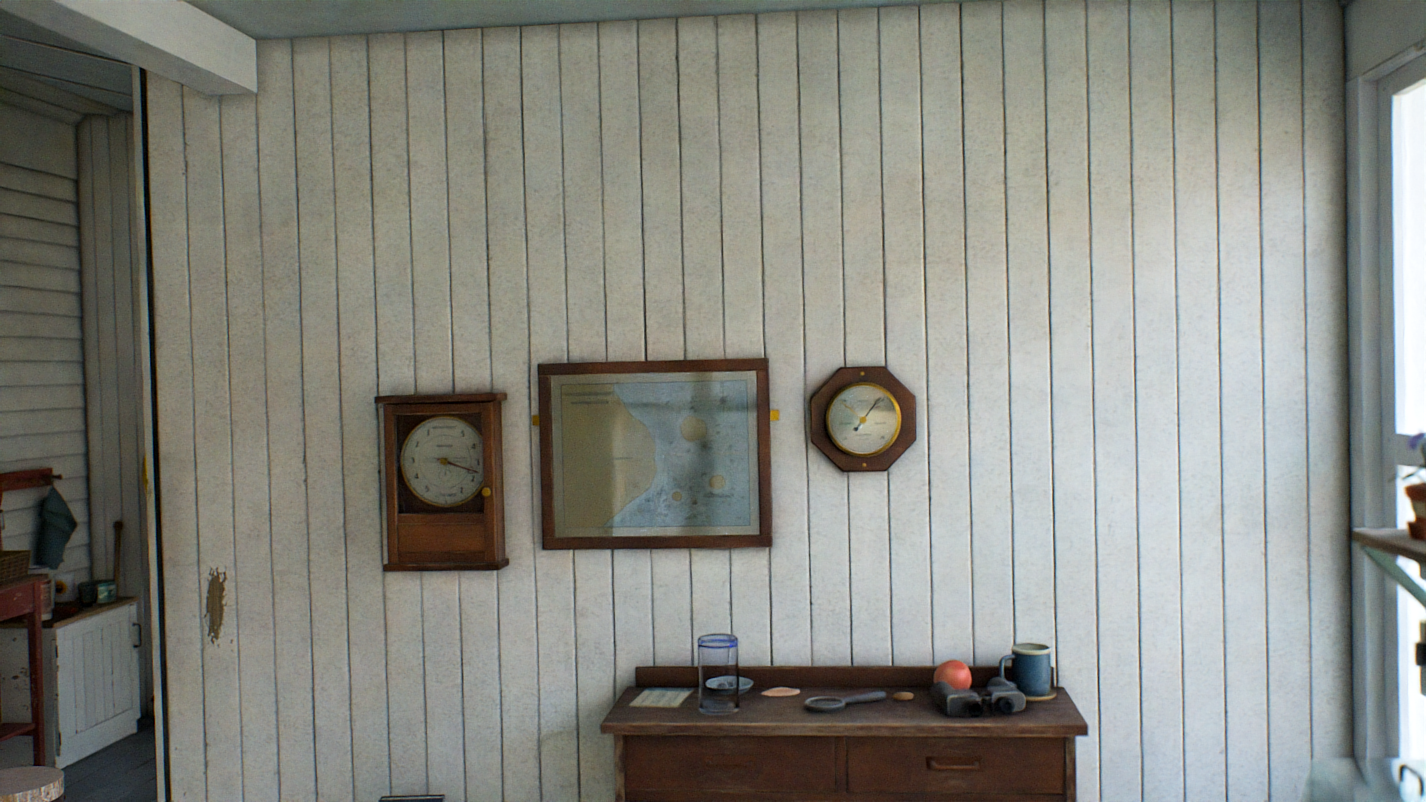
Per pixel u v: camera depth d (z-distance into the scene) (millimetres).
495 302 3032
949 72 2913
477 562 2982
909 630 2954
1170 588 2892
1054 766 2628
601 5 2859
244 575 3112
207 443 3113
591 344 3012
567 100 3003
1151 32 2866
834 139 2942
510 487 3040
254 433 3101
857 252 2944
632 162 2991
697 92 2971
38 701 5300
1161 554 2892
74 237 6319
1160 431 2886
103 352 6355
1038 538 2920
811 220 2952
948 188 2920
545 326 3022
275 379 3091
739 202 2968
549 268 3017
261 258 3091
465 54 3024
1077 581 2914
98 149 6331
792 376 2966
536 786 3052
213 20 2875
